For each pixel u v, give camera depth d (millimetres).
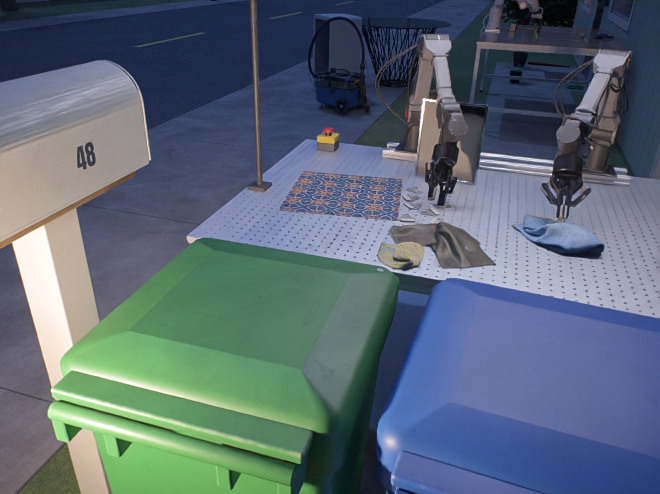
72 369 849
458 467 700
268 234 1452
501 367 835
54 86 983
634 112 4571
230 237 1431
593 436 716
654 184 1850
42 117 929
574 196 1737
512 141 5000
